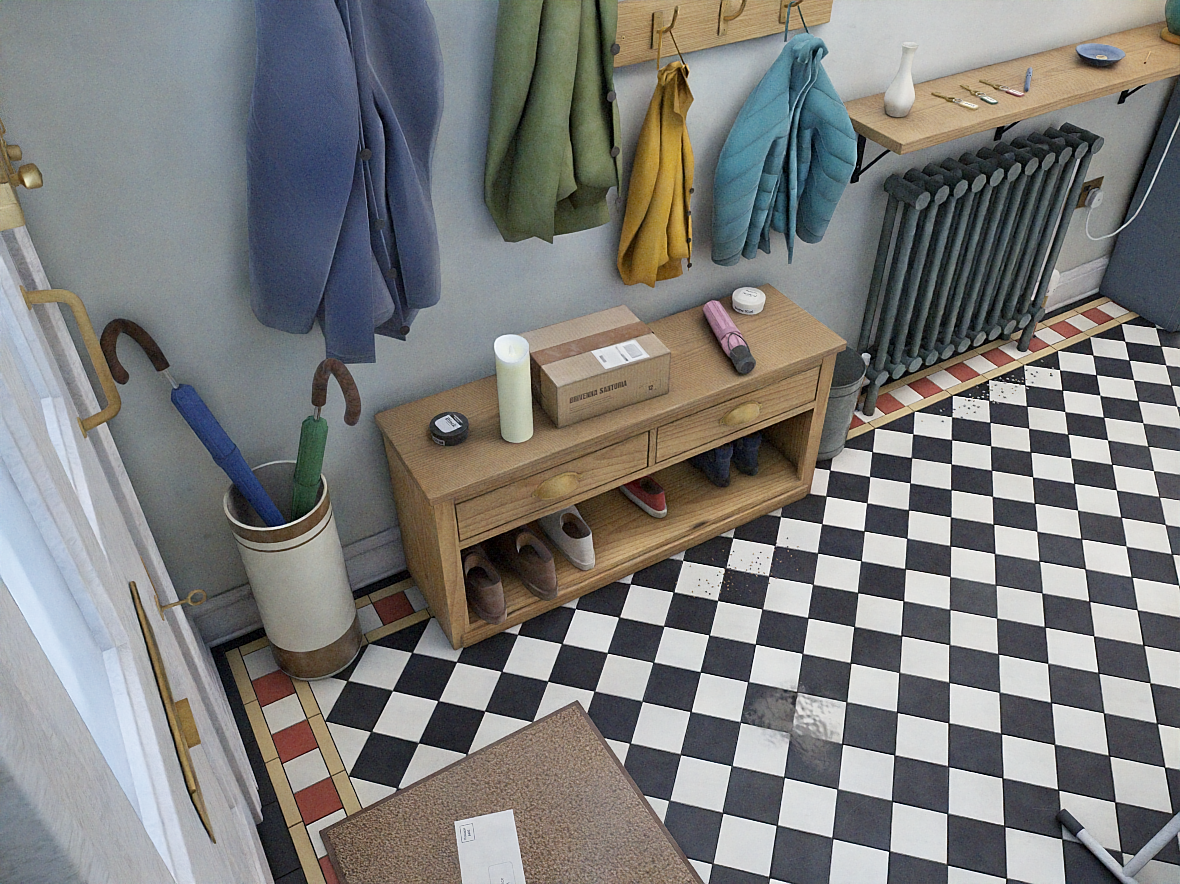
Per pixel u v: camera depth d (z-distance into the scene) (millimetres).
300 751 1988
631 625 2231
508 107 1689
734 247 2203
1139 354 3026
